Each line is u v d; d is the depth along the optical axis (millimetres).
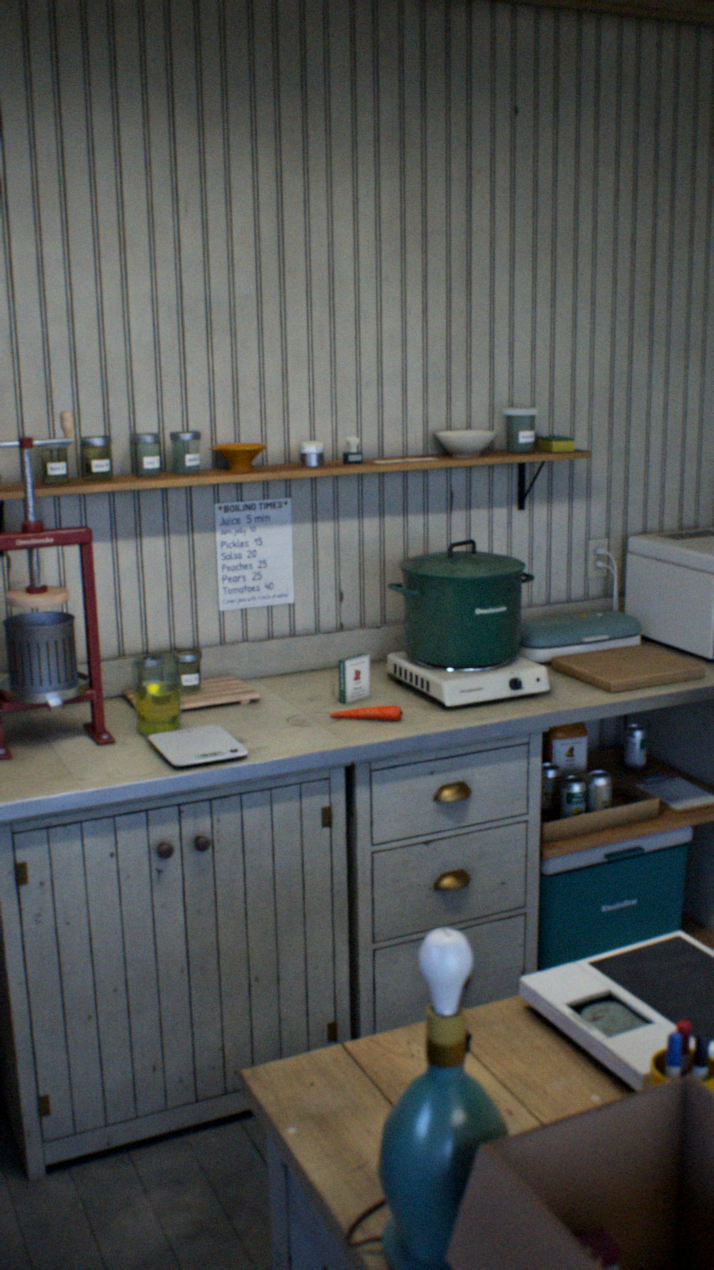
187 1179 2714
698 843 3633
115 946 2675
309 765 2739
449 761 2935
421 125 3207
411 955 3008
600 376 3596
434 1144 1241
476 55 3226
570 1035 1700
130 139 2909
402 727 2895
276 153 3064
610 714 3062
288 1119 1562
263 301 3129
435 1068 1263
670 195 3566
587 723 3843
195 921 2743
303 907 2853
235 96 2990
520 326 3451
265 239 3097
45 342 2927
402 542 3439
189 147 2970
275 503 3255
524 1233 1069
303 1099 1602
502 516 3556
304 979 2895
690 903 3699
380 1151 1297
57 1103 2696
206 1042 2820
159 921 2706
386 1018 3017
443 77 3201
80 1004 2669
